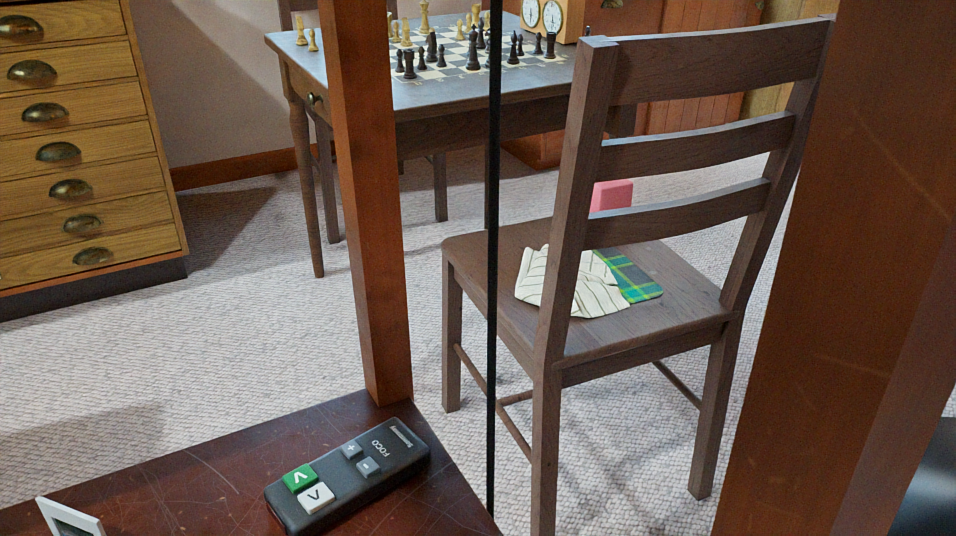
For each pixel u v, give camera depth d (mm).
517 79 1423
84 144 1735
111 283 1984
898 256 131
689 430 1574
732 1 2794
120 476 504
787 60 887
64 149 1701
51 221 1784
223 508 482
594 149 844
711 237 2349
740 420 183
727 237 2351
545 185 2688
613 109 1558
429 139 1363
